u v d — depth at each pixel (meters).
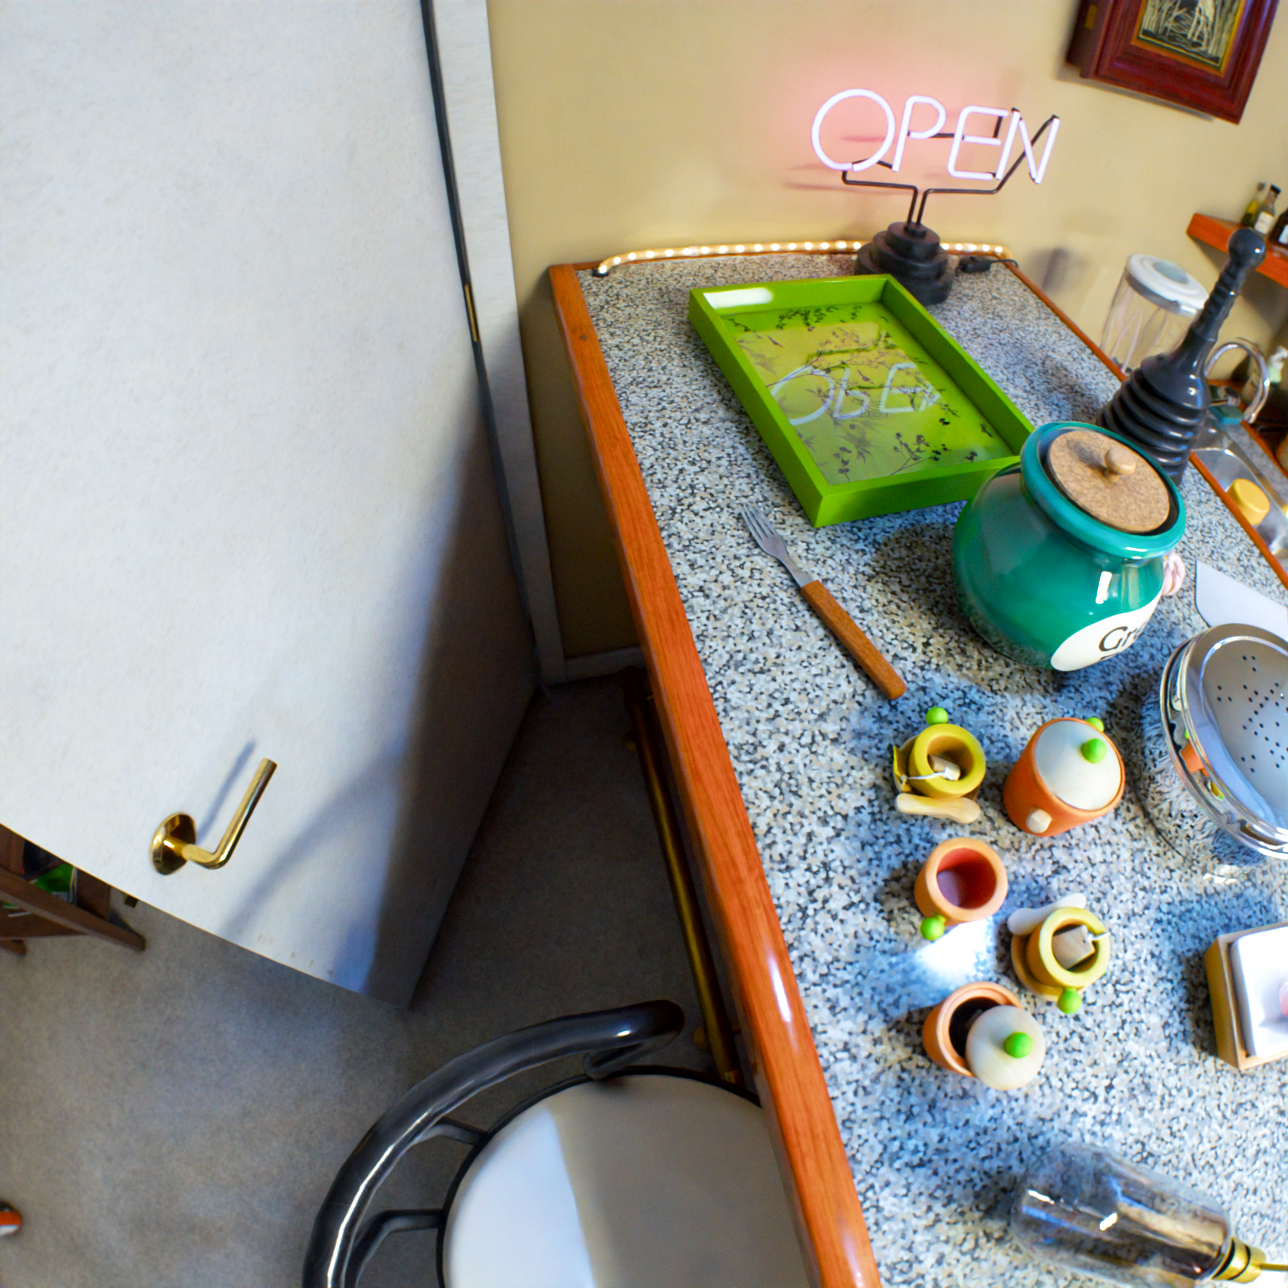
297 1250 1.019
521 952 1.397
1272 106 0.758
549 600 1.482
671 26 0.665
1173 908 0.436
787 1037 0.399
